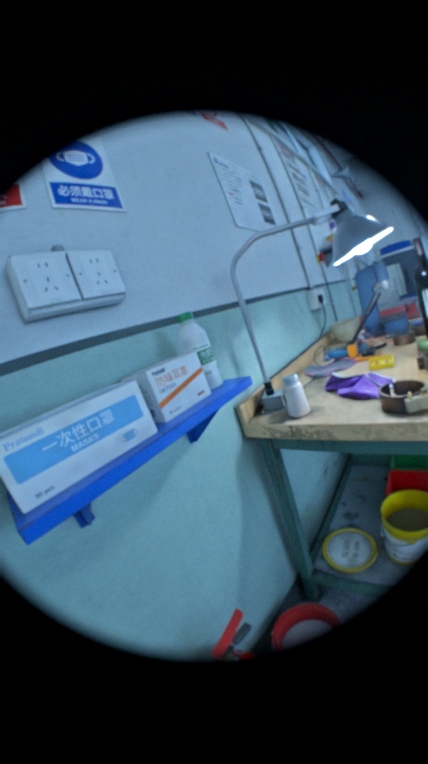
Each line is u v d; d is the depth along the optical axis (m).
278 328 0.955
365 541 0.831
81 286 0.386
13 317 0.348
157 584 0.464
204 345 0.483
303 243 1.329
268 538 0.756
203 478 0.588
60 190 0.405
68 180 0.416
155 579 0.462
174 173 0.638
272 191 1.131
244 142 1.014
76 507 0.244
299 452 0.967
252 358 0.799
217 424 0.645
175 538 0.511
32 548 0.325
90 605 0.365
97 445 0.295
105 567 0.398
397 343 0.861
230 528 0.636
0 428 0.322
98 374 0.437
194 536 0.548
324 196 2.024
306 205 1.529
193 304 0.632
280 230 0.570
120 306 0.483
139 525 0.457
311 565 0.819
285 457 0.881
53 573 0.337
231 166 0.867
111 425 0.309
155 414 0.394
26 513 0.233
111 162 0.492
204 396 0.450
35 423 0.252
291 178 1.361
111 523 0.419
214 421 0.638
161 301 0.559
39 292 0.338
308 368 0.962
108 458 0.302
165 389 0.389
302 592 0.899
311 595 0.838
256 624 0.673
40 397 0.366
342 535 0.901
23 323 0.357
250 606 0.661
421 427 0.407
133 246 0.519
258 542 0.717
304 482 0.975
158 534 0.483
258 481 0.747
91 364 0.430
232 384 0.476
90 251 0.401
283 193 1.242
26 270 0.327
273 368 0.890
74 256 0.380
